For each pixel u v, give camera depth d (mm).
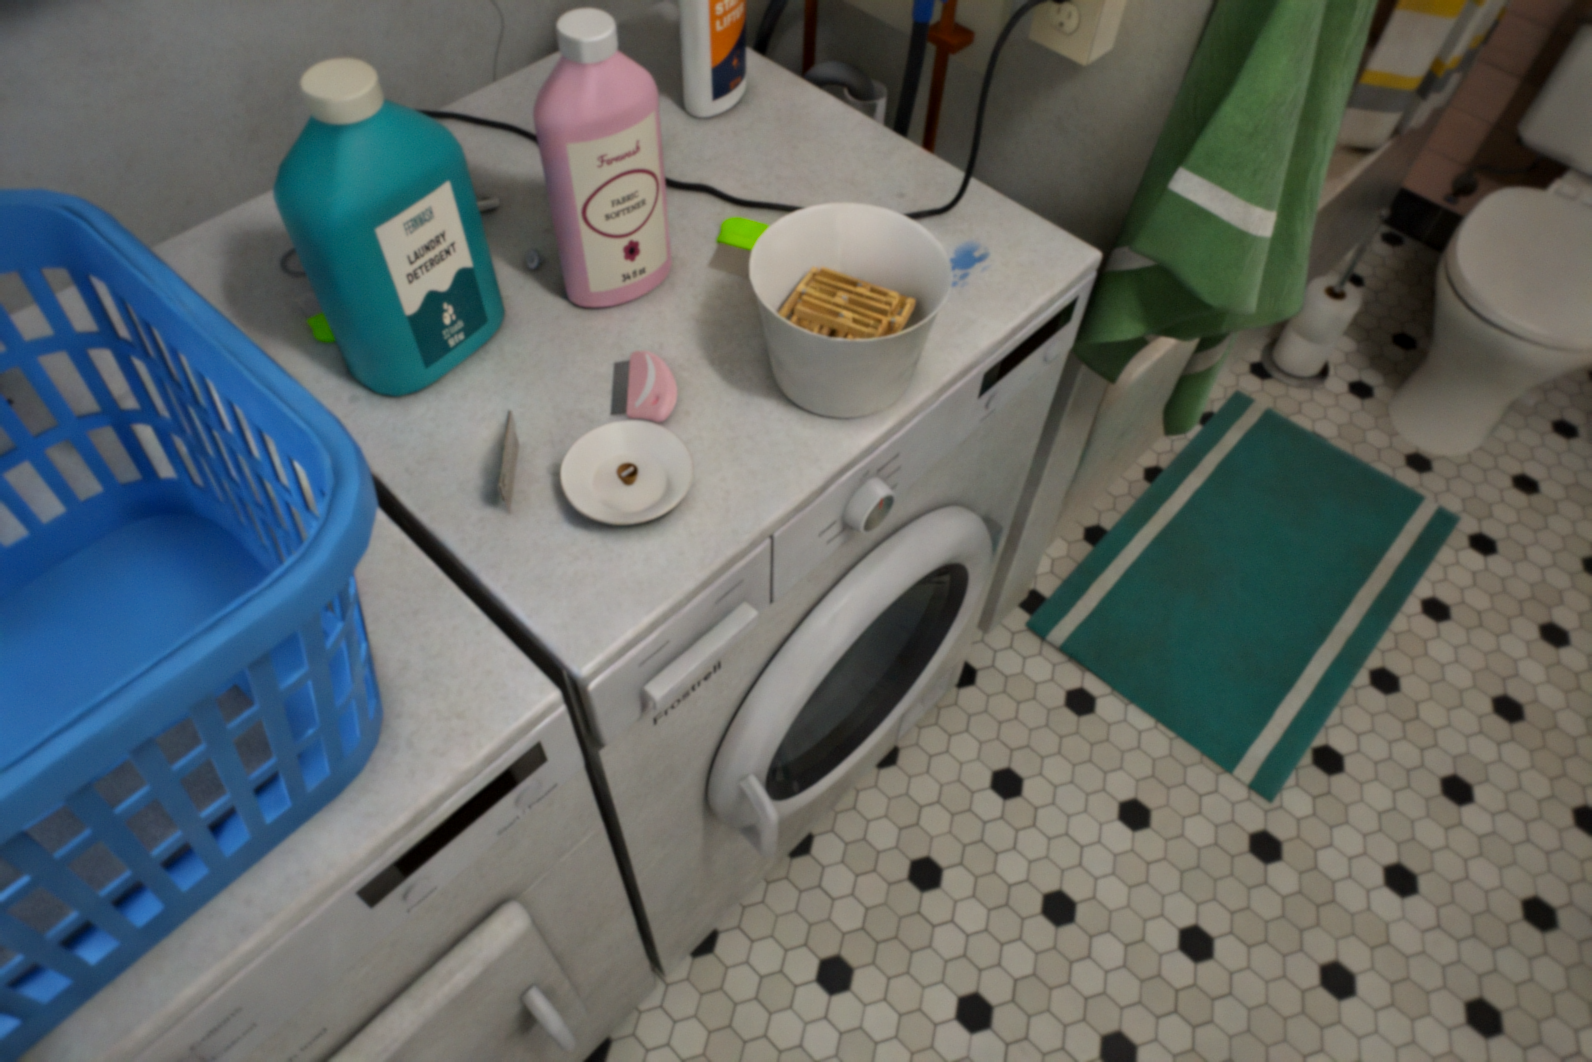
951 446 1100
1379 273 2567
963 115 1279
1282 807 1782
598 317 1016
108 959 642
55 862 537
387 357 908
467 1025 966
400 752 757
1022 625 1969
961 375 1002
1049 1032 1569
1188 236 1041
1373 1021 1591
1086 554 2066
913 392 972
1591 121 2059
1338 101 968
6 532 855
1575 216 2037
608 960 1304
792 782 1334
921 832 1737
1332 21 922
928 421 1010
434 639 811
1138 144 1133
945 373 987
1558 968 1643
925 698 1737
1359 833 1758
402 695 783
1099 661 1917
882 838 1730
